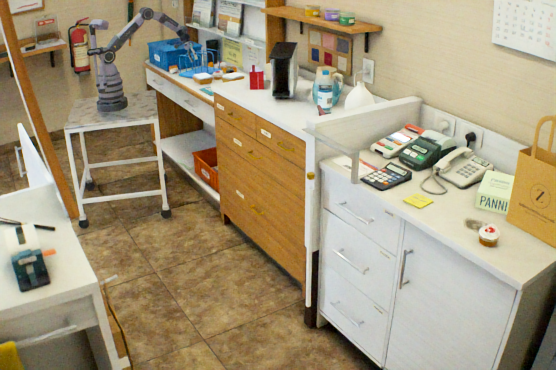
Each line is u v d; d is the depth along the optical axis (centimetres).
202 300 266.7
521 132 189.0
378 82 253.2
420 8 216.3
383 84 250.5
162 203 358.9
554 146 176.9
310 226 221.1
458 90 211.4
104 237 319.7
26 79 115.8
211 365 225.5
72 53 446.4
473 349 160.1
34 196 150.1
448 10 203.4
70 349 174.0
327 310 235.8
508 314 144.1
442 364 175.2
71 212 135.7
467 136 205.8
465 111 211.2
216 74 344.7
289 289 275.0
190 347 235.6
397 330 194.0
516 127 190.5
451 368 171.4
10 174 403.9
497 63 190.1
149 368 222.4
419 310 180.1
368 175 194.4
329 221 216.3
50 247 125.4
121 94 321.9
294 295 270.4
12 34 109.4
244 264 295.4
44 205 145.1
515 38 177.4
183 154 402.9
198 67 369.2
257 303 264.8
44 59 433.4
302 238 248.6
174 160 393.6
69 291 110.7
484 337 154.7
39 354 167.3
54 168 128.6
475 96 204.4
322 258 228.3
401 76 238.5
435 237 162.9
